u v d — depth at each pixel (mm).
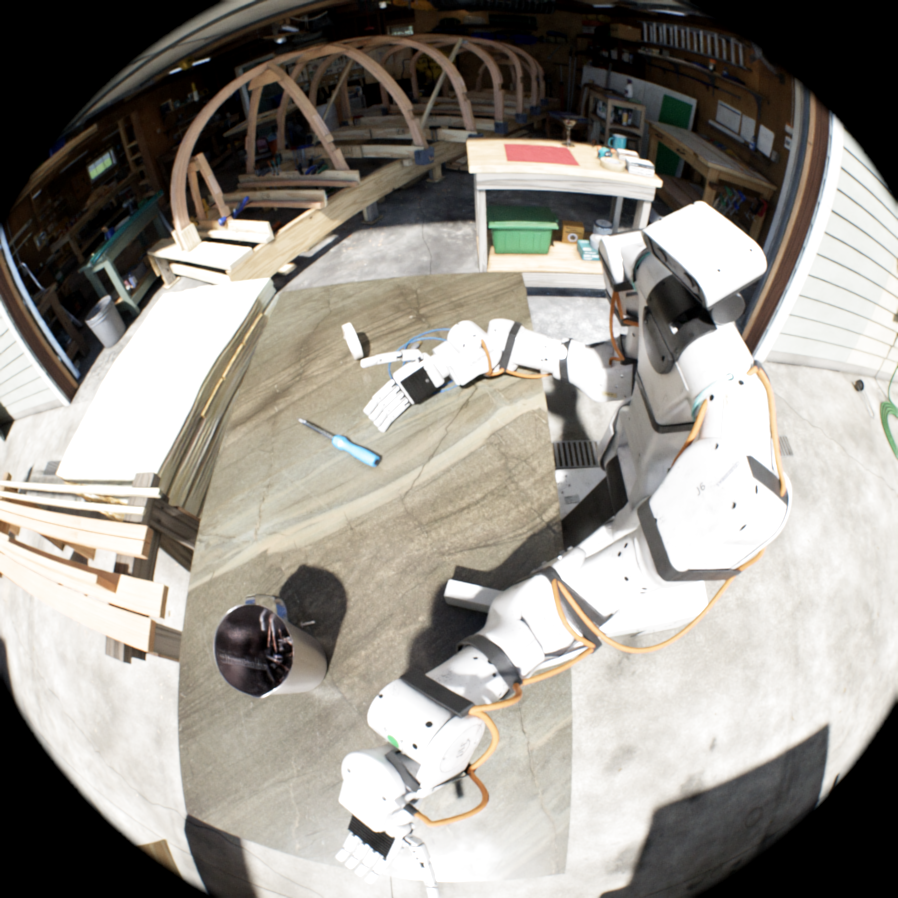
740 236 312
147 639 689
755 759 931
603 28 3088
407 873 412
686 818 861
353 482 835
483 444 864
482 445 863
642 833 868
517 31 3905
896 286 1146
